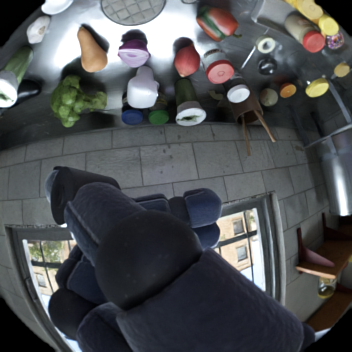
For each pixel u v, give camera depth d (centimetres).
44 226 36.4
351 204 35.6
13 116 32.5
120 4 15.0
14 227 32.5
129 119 43.7
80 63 27.8
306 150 69.9
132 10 17.1
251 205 62.2
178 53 29.3
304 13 10.1
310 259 45.4
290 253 51.5
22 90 23.2
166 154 51.5
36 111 36.9
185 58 29.1
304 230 56.1
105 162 46.5
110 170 46.2
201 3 18.5
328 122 75.4
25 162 39.5
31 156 40.5
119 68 33.7
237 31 25.9
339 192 42.0
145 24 22.6
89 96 35.9
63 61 24.9
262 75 42.2
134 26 21.7
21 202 35.7
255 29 24.6
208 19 19.5
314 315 41.7
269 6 16.3
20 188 36.7
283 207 56.2
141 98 34.9
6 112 28.6
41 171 40.5
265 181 57.3
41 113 39.0
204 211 5.8
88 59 23.4
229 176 54.3
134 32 24.1
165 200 6.1
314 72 36.5
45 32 14.3
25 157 39.7
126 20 19.1
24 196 36.6
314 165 68.8
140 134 51.5
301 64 34.2
